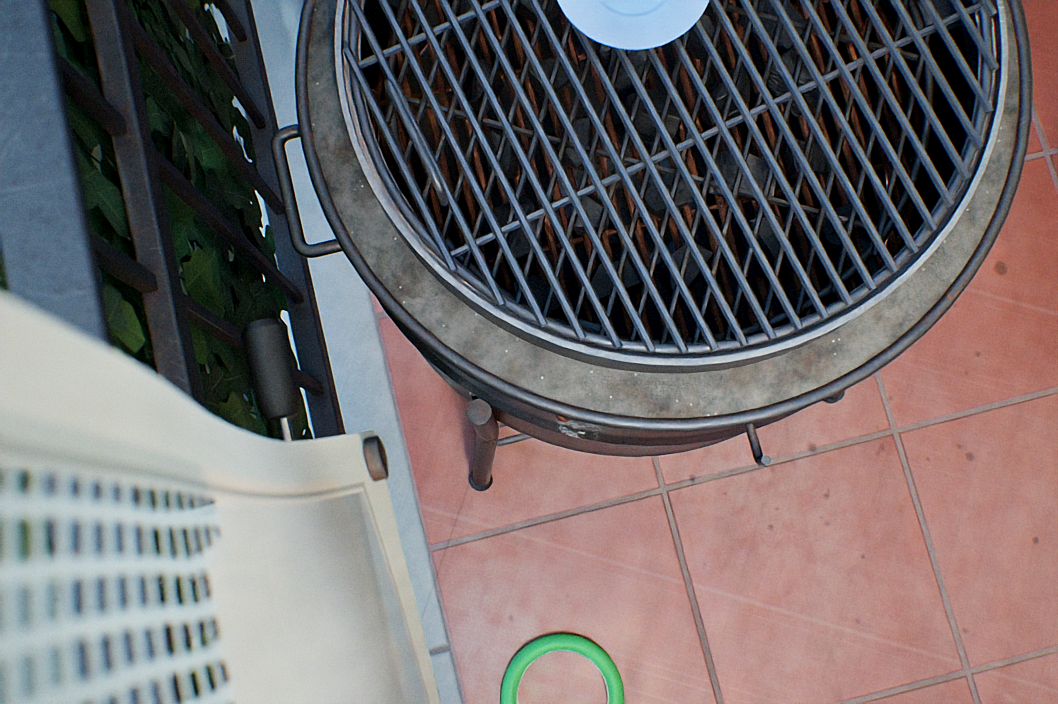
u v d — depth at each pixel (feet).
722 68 2.628
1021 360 4.901
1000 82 2.634
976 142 2.598
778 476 4.815
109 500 0.880
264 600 1.325
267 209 4.254
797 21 3.245
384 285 2.733
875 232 2.560
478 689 4.664
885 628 4.707
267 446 1.670
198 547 2.260
